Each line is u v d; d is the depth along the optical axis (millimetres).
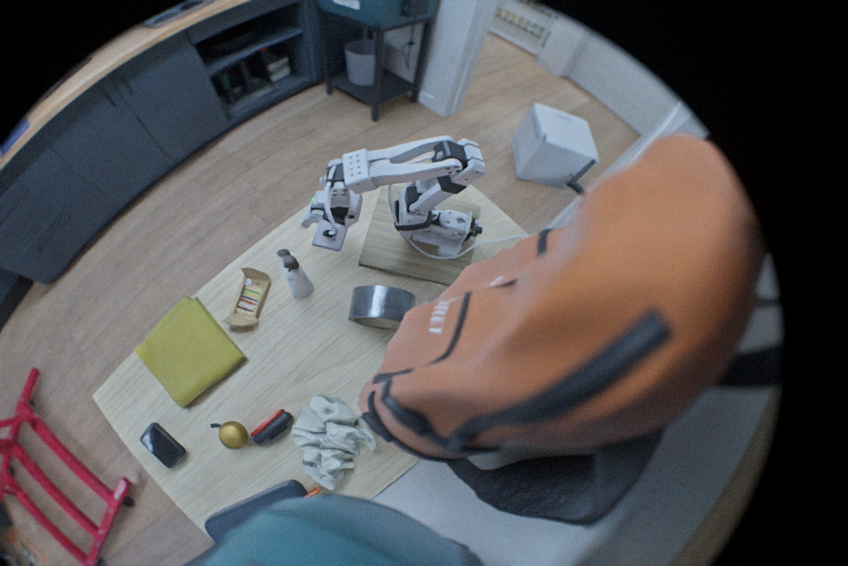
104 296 1533
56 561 1348
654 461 170
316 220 514
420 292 615
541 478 249
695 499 115
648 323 69
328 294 614
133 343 1507
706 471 122
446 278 604
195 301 589
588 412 88
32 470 1295
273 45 1416
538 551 189
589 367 82
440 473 468
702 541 79
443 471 467
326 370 599
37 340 1506
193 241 1564
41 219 1101
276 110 1662
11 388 1472
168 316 592
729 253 56
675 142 71
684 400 75
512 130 1658
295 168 1609
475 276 338
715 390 159
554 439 129
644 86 1294
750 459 84
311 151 1622
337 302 612
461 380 146
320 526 135
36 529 1370
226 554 128
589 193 88
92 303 1529
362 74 1428
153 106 1082
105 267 1551
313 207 490
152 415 588
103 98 849
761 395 113
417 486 485
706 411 155
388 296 517
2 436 1435
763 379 64
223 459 581
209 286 615
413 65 1429
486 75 1722
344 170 401
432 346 251
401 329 327
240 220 1575
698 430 151
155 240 1566
